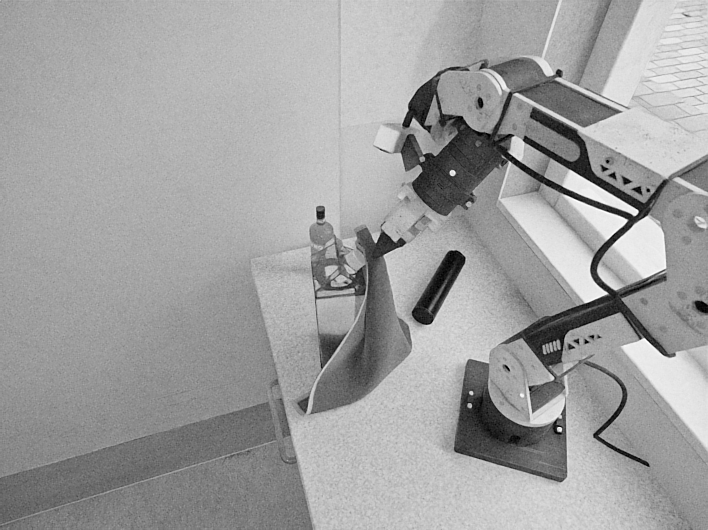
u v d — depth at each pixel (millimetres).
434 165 518
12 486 1219
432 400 698
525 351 545
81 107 635
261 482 1439
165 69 634
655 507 606
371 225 1042
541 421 590
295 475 1455
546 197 847
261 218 861
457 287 846
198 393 1190
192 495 1411
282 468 1468
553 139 396
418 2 733
